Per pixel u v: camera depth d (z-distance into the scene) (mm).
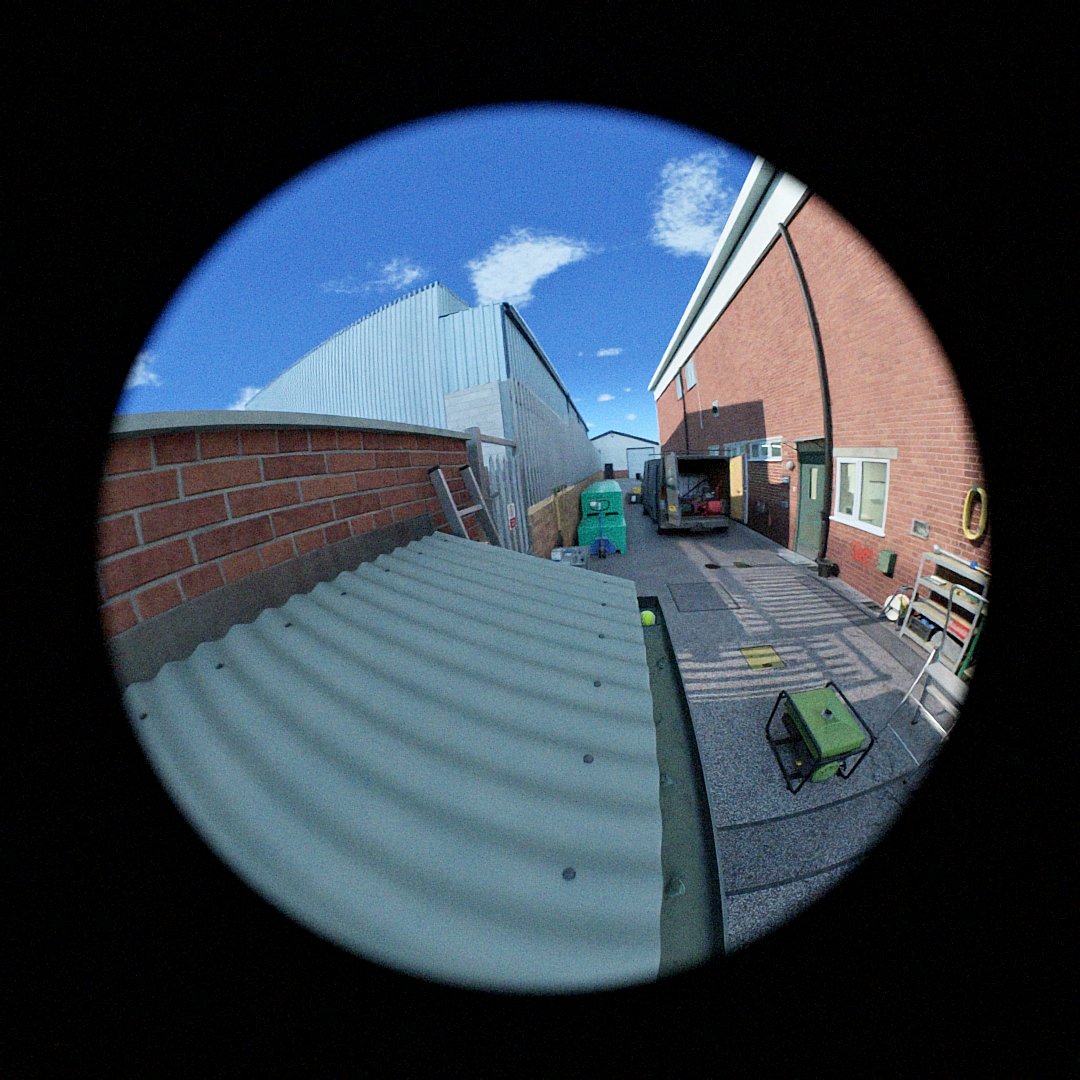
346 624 575
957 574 1104
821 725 1029
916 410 1415
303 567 646
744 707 1781
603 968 101
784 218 1965
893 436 1890
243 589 466
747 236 3178
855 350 2093
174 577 306
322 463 716
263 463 524
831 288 1986
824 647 2089
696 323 7911
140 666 196
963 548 1029
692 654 2581
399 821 243
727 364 6588
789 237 2180
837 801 780
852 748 836
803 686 1753
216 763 187
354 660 493
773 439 5103
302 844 163
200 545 369
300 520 650
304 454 652
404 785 304
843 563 3203
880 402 1965
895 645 1640
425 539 1207
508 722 460
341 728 347
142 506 233
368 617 637
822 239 1582
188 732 196
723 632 2819
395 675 501
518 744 406
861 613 2349
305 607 585
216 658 336
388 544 1004
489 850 236
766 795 1053
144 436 216
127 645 178
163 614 267
